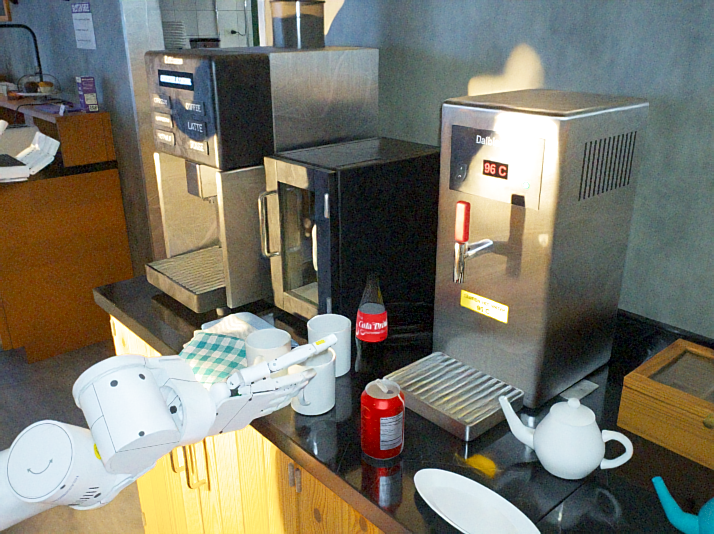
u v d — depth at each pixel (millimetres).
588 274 1092
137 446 626
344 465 970
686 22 1082
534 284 1030
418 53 1534
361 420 976
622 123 1029
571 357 1134
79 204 3031
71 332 3176
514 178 1006
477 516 863
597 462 918
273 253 1393
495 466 967
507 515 861
